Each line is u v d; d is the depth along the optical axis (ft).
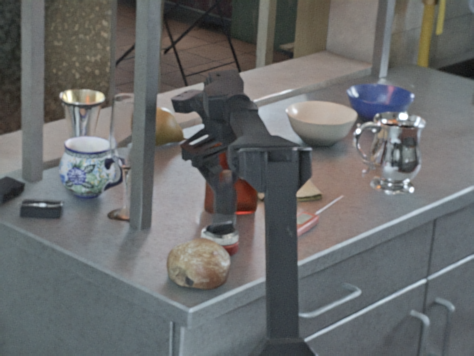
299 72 10.206
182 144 6.939
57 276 7.050
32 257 7.161
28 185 7.721
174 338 6.533
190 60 21.726
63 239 7.033
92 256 6.854
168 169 8.098
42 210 7.268
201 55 22.043
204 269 6.508
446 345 8.381
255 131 6.174
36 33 7.441
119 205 7.516
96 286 6.844
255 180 5.767
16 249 7.243
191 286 6.545
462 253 8.442
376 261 7.675
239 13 22.937
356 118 8.619
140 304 6.586
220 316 6.681
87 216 7.342
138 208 7.157
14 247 7.251
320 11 11.841
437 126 9.183
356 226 7.432
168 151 8.398
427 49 10.665
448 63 11.103
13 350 7.492
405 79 10.214
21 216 7.279
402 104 8.958
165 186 7.831
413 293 8.116
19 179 7.801
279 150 5.794
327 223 7.448
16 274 7.299
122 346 6.817
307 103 8.864
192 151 6.892
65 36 14.848
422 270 8.116
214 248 6.587
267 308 5.773
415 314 8.137
